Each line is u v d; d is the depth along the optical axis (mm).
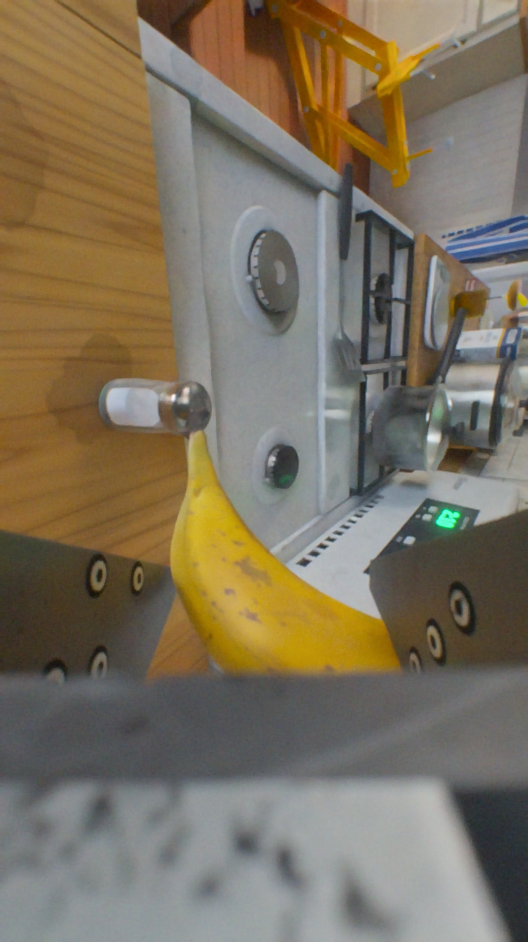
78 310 259
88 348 268
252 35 1542
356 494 747
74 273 254
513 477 1061
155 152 315
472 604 56
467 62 1894
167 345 322
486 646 53
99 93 251
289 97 1779
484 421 912
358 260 668
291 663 91
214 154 380
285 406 544
